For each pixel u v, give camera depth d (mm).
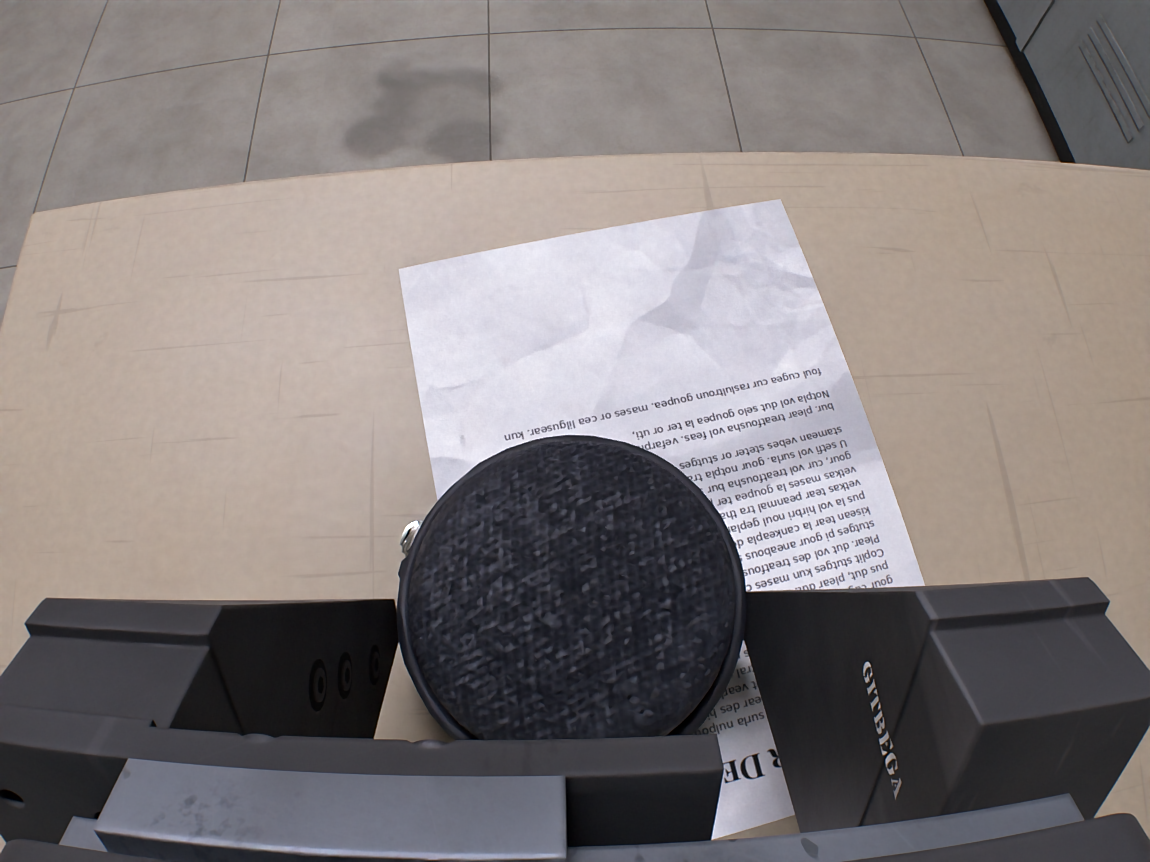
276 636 99
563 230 237
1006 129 1215
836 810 107
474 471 177
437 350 222
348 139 1169
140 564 198
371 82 1212
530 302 227
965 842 59
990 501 209
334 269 231
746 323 226
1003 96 1244
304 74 1220
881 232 240
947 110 1223
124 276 230
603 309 227
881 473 211
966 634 80
